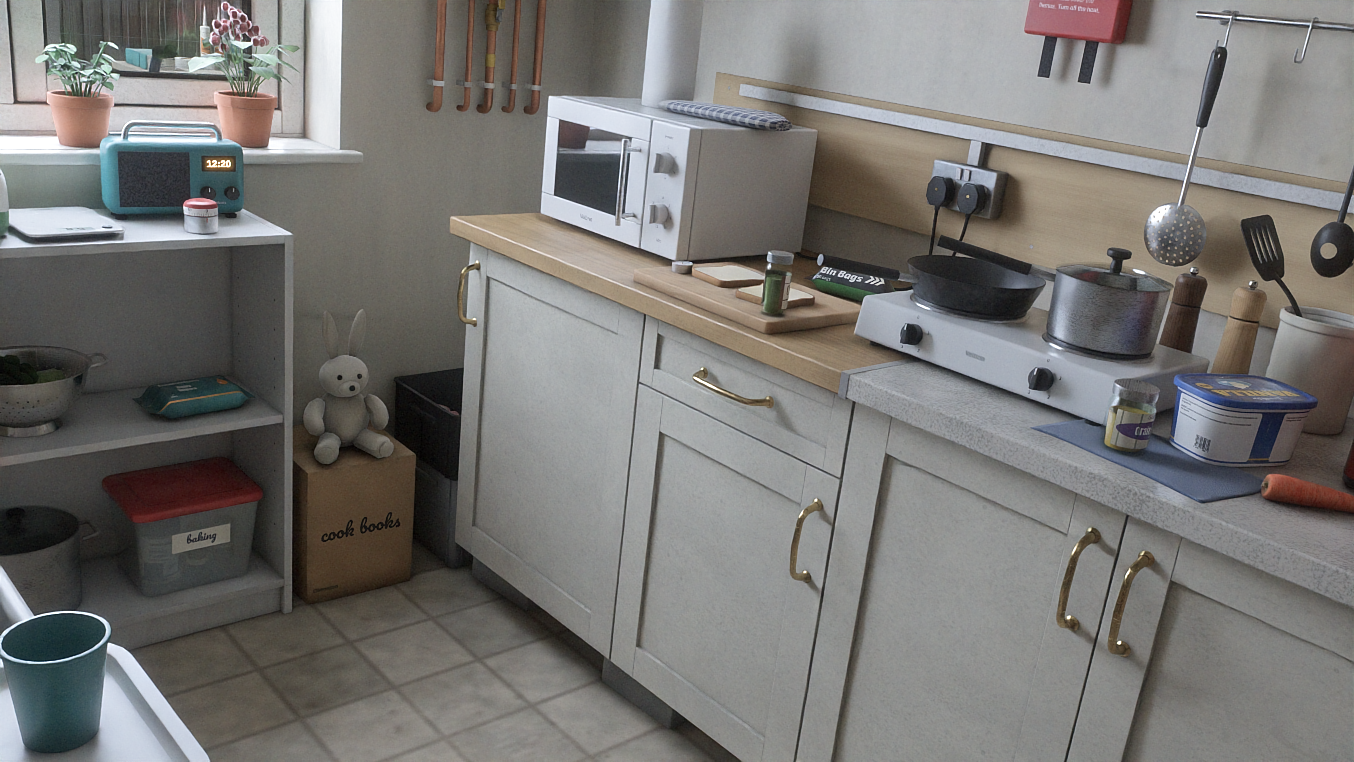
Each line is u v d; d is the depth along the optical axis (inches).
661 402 82.60
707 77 107.91
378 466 103.57
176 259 97.26
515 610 106.73
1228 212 73.64
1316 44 69.05
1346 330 63.83
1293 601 51.52
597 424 89.21
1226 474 57.79
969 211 85.05
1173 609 56.11
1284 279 71.65
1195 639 55.48
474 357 100.86
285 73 107.13
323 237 106.96
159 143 89.58
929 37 89.21
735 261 93.17
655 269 83.38
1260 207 72.15
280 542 100.31
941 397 64.80
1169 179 76.19
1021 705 63.42
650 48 95.93
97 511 99.37
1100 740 59.68
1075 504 58.98
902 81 91.61
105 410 92.79
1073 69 80.75
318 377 111.00
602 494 89.38
